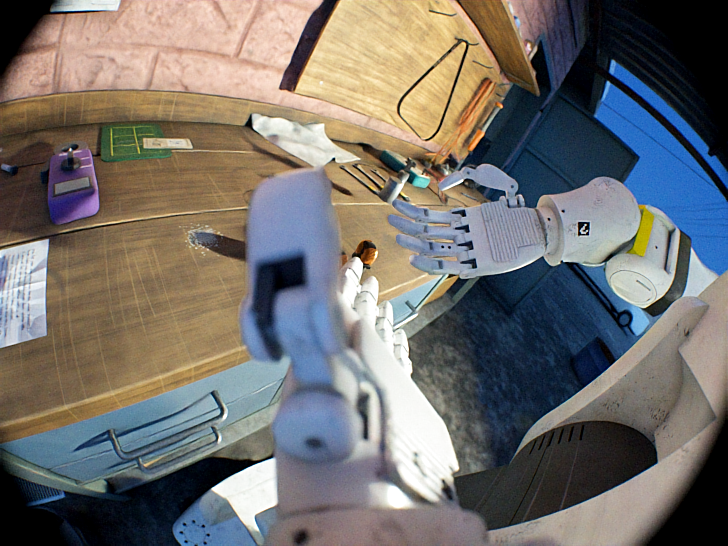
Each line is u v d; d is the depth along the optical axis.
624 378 0.124
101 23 0.229
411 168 0.879
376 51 0.670
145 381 0.163
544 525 0.071
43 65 0.191
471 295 2.517
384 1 0.530
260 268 0.056
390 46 0.678
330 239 0.062
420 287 0.631
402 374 0.097
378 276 0.404
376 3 0.526
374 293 0.189
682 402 0.078
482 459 1.209
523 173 2.267
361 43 0.621
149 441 0.290
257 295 0.052
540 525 0.073
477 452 1.235
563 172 2.008
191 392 0.272
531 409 1.682
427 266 0.263
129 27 0.281
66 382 0.121
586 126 1.726
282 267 0.057
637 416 0.111
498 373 1.830
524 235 0.254
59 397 0.110
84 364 0.139
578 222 0.215
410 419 0.074
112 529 0.372
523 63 0.872
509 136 2.216
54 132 0.276
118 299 0.193
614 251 0.227
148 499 0.528
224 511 0.431
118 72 0.337
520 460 0.160
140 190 0.300
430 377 1.524
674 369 0.093
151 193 0.307
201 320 0.227
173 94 0.448
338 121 0.829
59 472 0.165
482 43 0.925
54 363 0.122
